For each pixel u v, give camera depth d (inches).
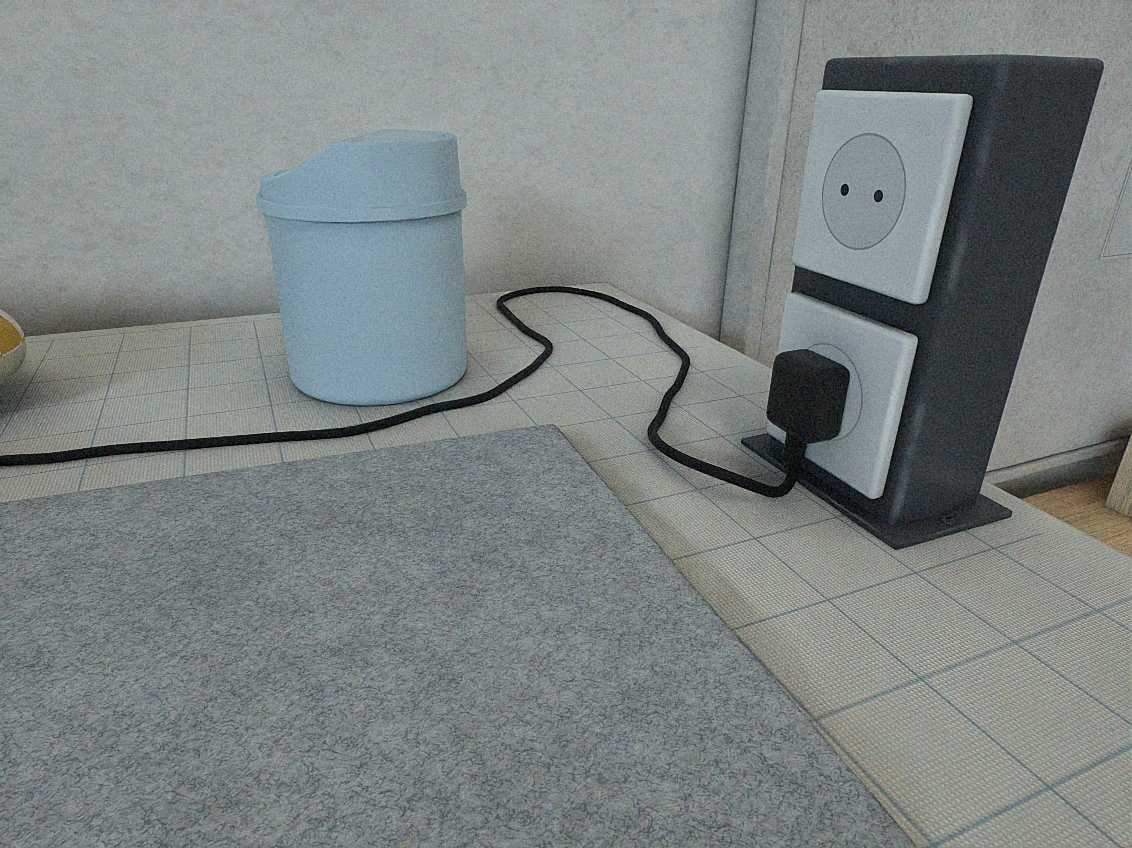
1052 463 50.87
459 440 16.75
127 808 8.26
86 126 23.90
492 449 16.37
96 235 25.18
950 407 13.62
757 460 17.15
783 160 32.42
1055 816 8.91
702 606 11.61
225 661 10.34
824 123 13.85
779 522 14.75
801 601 12.52
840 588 12.86
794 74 30.95
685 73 31.40
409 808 8.32
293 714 9.51
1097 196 42.12
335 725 9.36
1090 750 9.81
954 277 12.35
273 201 17.70
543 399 20.18
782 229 34.14
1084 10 36.27
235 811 8.25
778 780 8.74
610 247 33.22
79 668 10.17
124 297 26.25
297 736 9.20
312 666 10.28
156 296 26.65
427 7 26.50
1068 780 9.38
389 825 8.13
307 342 18.88
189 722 9.36
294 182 17.09
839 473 14.96
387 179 17.13
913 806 9.00
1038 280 13.21
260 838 7.96
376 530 13.38
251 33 24.69
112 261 25.67
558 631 11.03
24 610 11.24
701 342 24.82
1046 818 8.88
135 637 10.75
